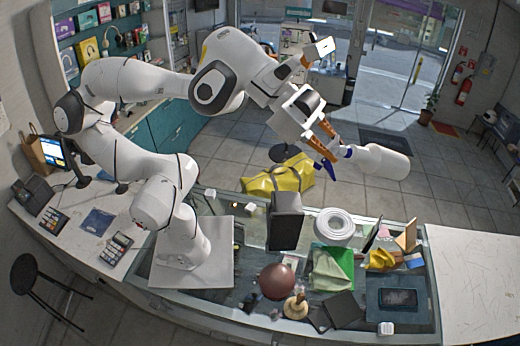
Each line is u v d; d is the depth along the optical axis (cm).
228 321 103.2
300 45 183.1
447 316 67.1
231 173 253.6
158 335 129.1
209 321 101.7
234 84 40.4
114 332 122.6
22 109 85.5
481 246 89.9
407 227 83.9
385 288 75.8
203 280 74.6
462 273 80.1
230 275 77.1
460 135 371.4
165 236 74.7
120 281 70.1
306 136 42.1
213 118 337.6
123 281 71.4
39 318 96.8
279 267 70.1
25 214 80.7
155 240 92.2
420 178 269.8
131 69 41.0
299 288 76.1
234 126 323.7
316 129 331.5
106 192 100.0
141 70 42.8
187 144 262.1
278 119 40.8
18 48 65.7
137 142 175.0
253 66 39.3
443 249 89.4
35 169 101.9
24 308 83.7
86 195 97.0
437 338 62.0
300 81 206.1
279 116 40.3
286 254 134.3
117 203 96.0
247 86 41.3
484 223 219.4
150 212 50.1
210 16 294.4
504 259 83.5
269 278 67.3
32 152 90.2
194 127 281.9
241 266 126.5
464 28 271.9
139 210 49.1
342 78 350.7
